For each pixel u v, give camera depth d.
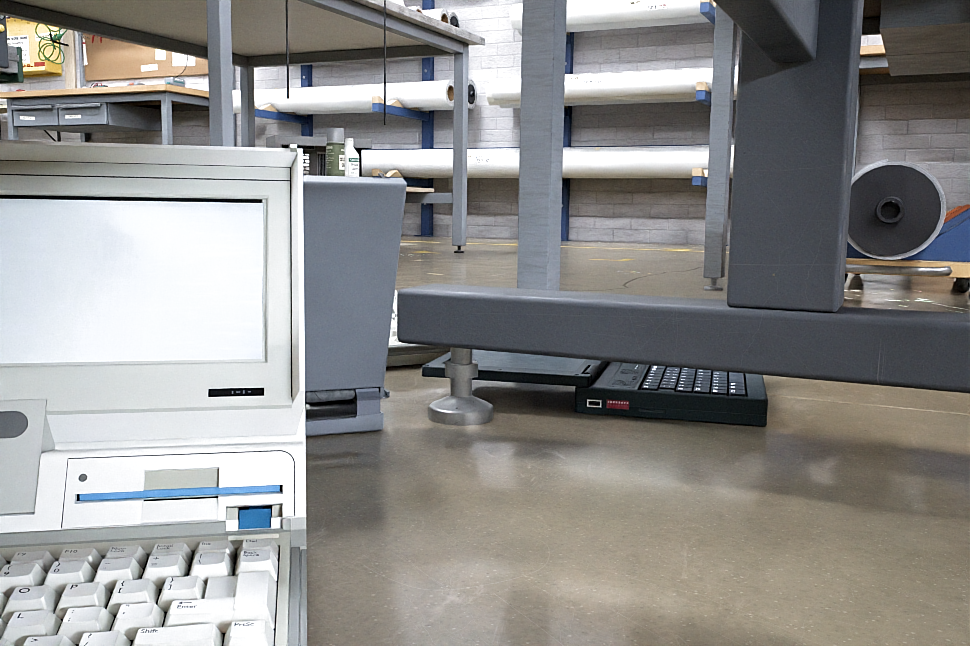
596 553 0.522
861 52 3.987
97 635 0.335
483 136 5.544
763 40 0.581
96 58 6.756
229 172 0.511
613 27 4.971
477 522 0.570
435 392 0.962
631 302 0.735
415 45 3.743
